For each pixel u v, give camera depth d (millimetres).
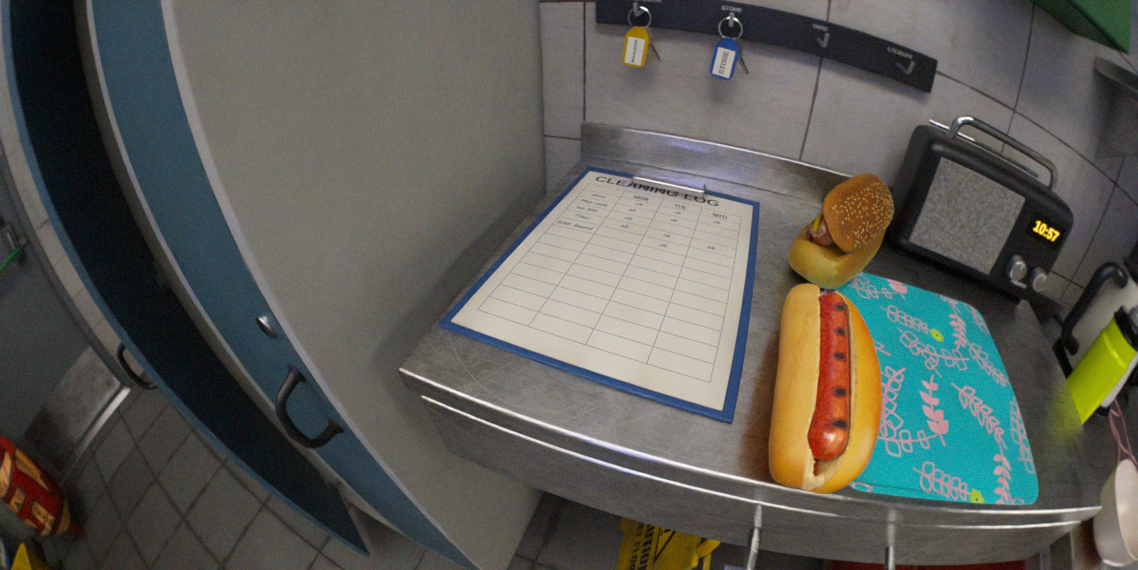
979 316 299
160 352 388
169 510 890
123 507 815
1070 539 125
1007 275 295
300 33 188
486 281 350
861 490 194
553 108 553
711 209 443
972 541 175
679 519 275
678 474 229
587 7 443
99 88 279
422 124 332
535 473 306
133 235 399
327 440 352
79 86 227
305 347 263
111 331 1169
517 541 981
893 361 269
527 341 297
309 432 493
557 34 480
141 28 119
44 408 732
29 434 598
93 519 700
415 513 540
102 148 315
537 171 591
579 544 1010
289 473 710
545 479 307
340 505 950
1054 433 172
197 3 116
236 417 585
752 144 479
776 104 434
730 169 499
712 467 221
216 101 153
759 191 492
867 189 303
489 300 332
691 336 297
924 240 345
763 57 405
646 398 262
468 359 290
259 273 216
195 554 800
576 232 406
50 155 171
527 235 406
